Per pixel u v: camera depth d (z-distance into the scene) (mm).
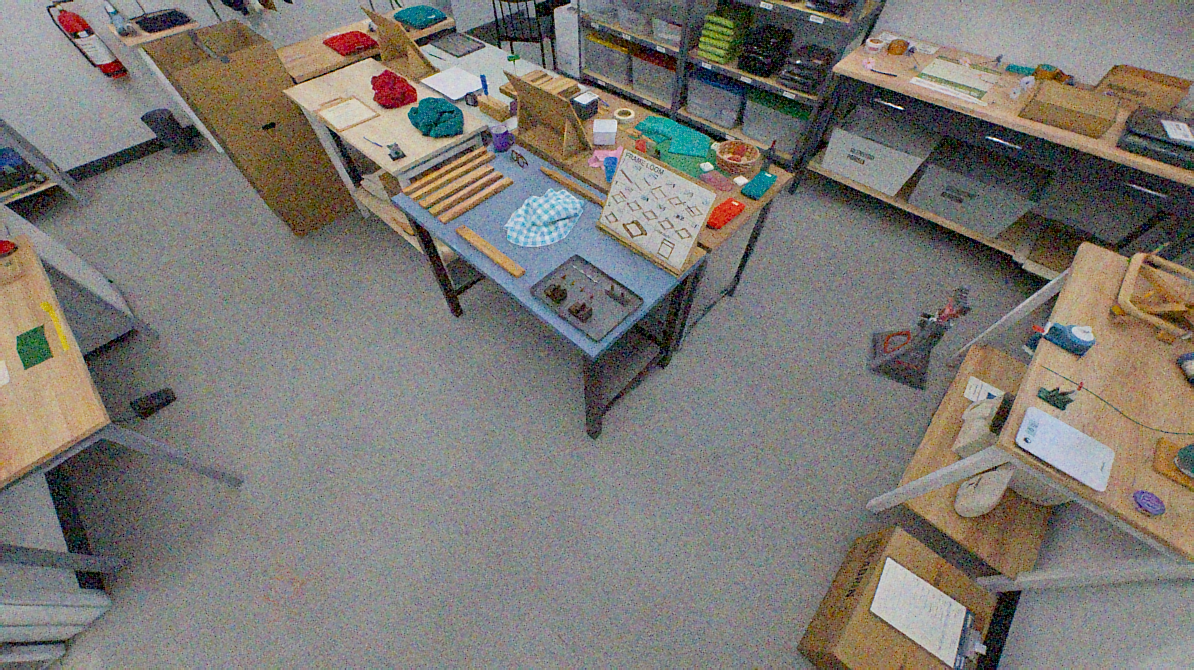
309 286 2770
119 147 3518
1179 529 1100
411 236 2710
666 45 3453
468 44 2876
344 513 1960
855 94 2559
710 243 1716
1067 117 2051
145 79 3409
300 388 2338
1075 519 1674
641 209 1622
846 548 1851
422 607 1746
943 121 2353
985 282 2715
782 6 2710
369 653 1661
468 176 1960
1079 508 1693
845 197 3219
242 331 2567
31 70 2994
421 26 2875
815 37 3095
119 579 1818
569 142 1995
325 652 1664
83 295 2193
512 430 2182
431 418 2226
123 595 1784
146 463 2107
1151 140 1952
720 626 1696
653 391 2300
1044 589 1582
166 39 2363
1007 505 1737
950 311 2002
